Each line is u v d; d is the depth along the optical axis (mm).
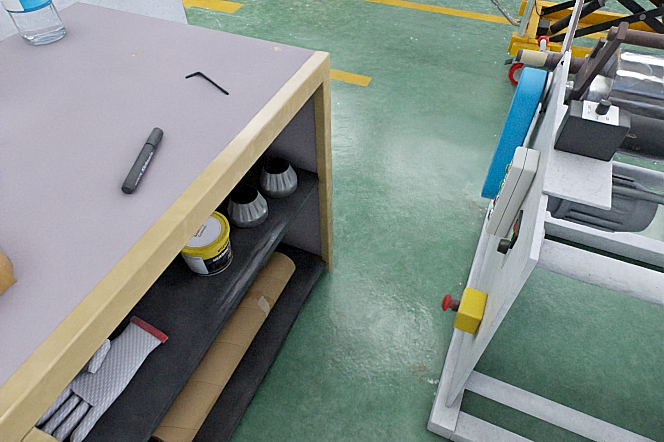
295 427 1116
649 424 1109
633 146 861
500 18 2657
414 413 1135
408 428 1111
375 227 1560
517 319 1310
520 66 2079
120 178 630
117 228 566
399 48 2427
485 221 1498
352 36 2530
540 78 996
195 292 874
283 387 1185
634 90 877
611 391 1165
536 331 1284
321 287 1395
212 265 874
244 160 680
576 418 967
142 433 700
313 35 2545
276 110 736
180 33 931
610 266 657
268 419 1130
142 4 1505
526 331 1284
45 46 900
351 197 1661
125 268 523
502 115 1997
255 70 825
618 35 702
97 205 595
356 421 1124
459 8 2761
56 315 483
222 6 2830
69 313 484
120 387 732
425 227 1556
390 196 1662
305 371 1213
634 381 1182
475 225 1559
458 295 1368
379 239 1523
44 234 561
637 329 1283
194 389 1011
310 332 1291
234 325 1118
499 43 2450
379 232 1544
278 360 1235
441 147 1851
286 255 1382
